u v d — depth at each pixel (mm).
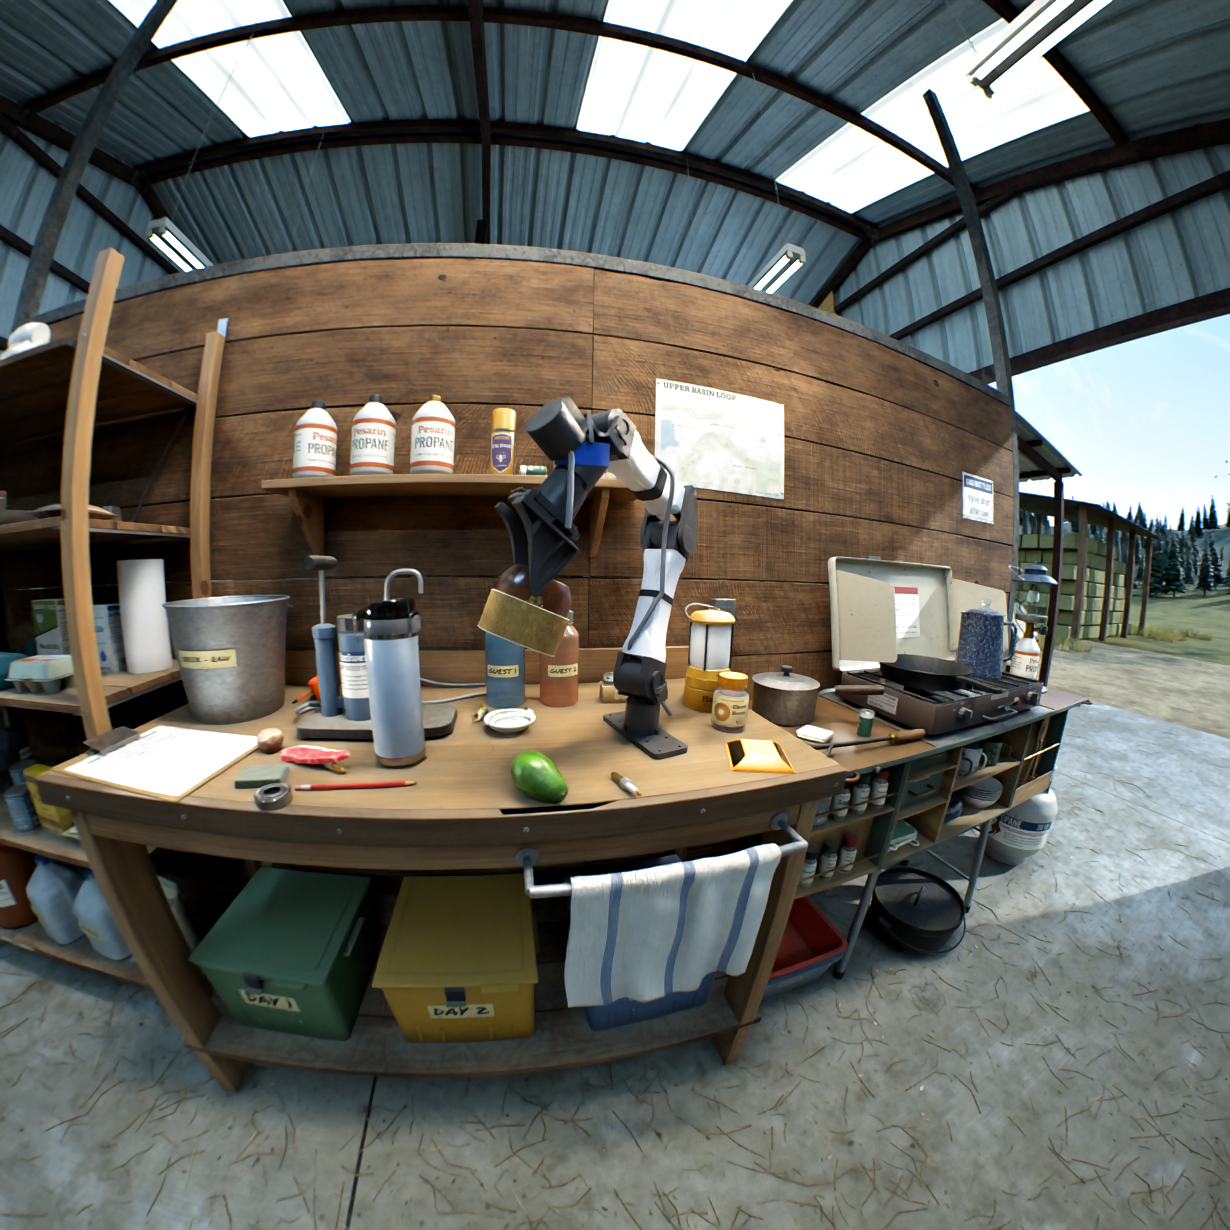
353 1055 551
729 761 619
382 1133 497
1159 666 3903
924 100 1104
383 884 1062
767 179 2467
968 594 1123
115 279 412
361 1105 547
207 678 614
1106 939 674
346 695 670
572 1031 674
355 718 673
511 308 928
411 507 956
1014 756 960
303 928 645
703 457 1073
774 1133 512
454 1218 357
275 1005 536
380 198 2553
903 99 1225
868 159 1876
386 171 2323
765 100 1612
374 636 537
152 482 799
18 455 660
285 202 2336
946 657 1206
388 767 569
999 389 1342
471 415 952
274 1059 492
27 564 716
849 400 1140
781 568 1163
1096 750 1895
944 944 865
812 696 902
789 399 1101
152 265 2064
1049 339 1609
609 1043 646
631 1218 376
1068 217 1191
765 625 1174
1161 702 2487
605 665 1072
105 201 1367
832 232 2923
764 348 1066
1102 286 1171
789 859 607
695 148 2250
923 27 717
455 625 1013
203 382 761
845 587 1049
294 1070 582
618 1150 513
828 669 1243
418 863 489
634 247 3329
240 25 759
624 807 498
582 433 496
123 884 422
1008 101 887
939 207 2006
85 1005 493
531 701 910
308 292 818
